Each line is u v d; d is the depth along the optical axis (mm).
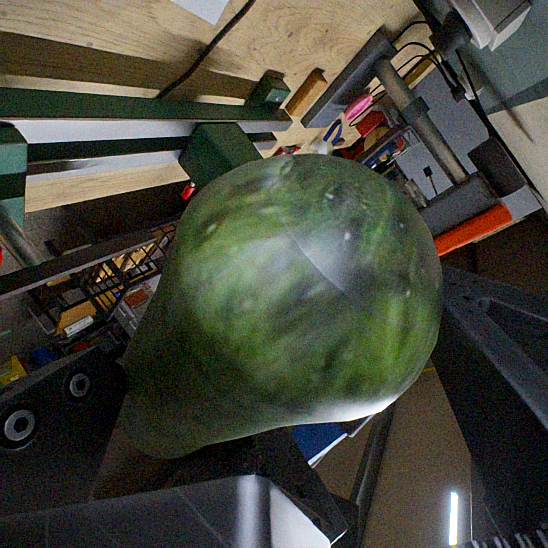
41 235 1999
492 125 1495
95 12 289
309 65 648
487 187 783
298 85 696
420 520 1722
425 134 810
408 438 2303
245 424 59
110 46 328
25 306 2635
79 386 68
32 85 310
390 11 674
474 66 804
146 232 389
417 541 1635
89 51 318
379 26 703
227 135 462
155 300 59
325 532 143
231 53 461
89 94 320
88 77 343
